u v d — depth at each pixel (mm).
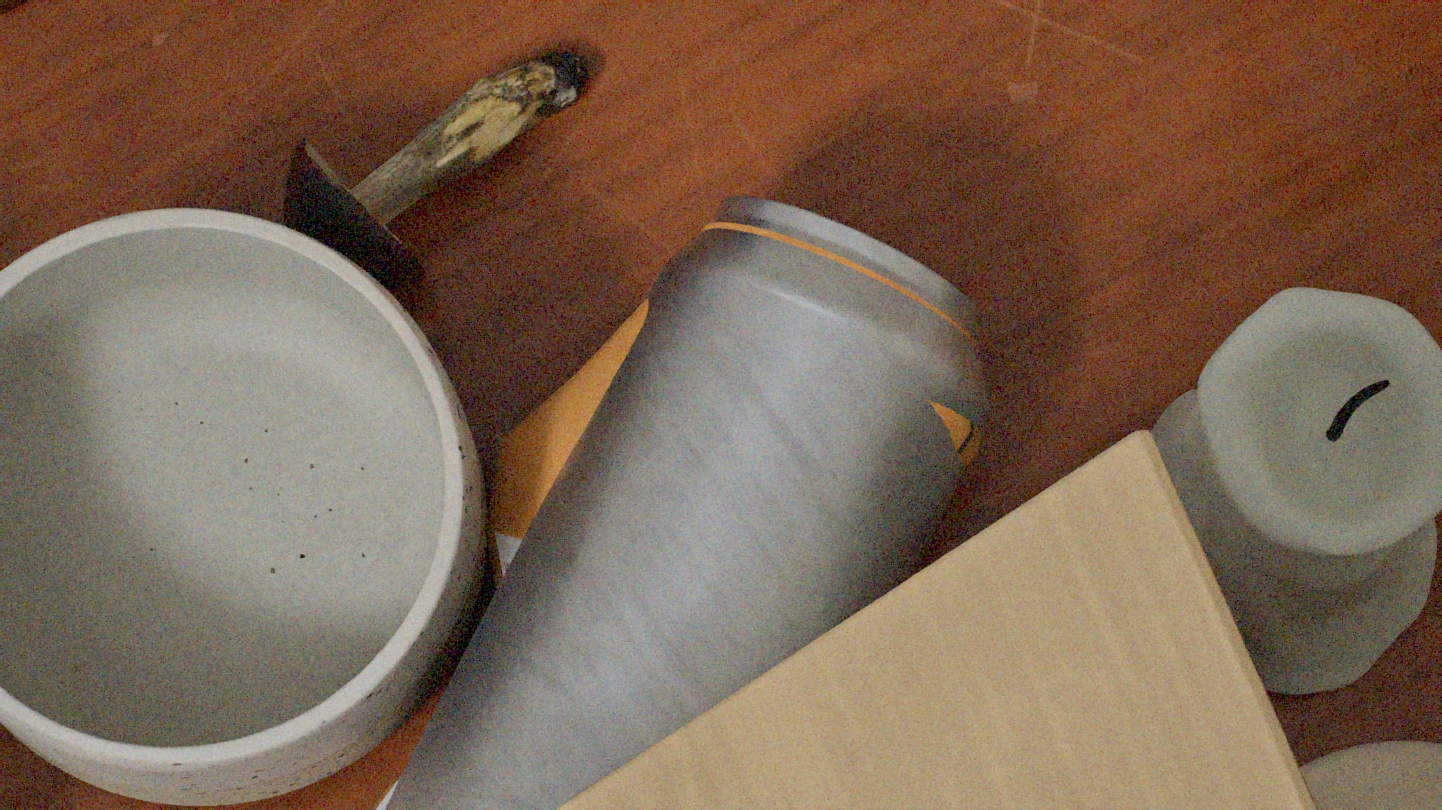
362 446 757
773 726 506
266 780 717
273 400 758
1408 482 649
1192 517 695
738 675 700
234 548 752
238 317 759
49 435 755
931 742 482
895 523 715
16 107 782
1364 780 623
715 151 779
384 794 724
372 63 783
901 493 715
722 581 702
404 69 783
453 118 760
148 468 755
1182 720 447
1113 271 772
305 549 752
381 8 786
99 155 780
